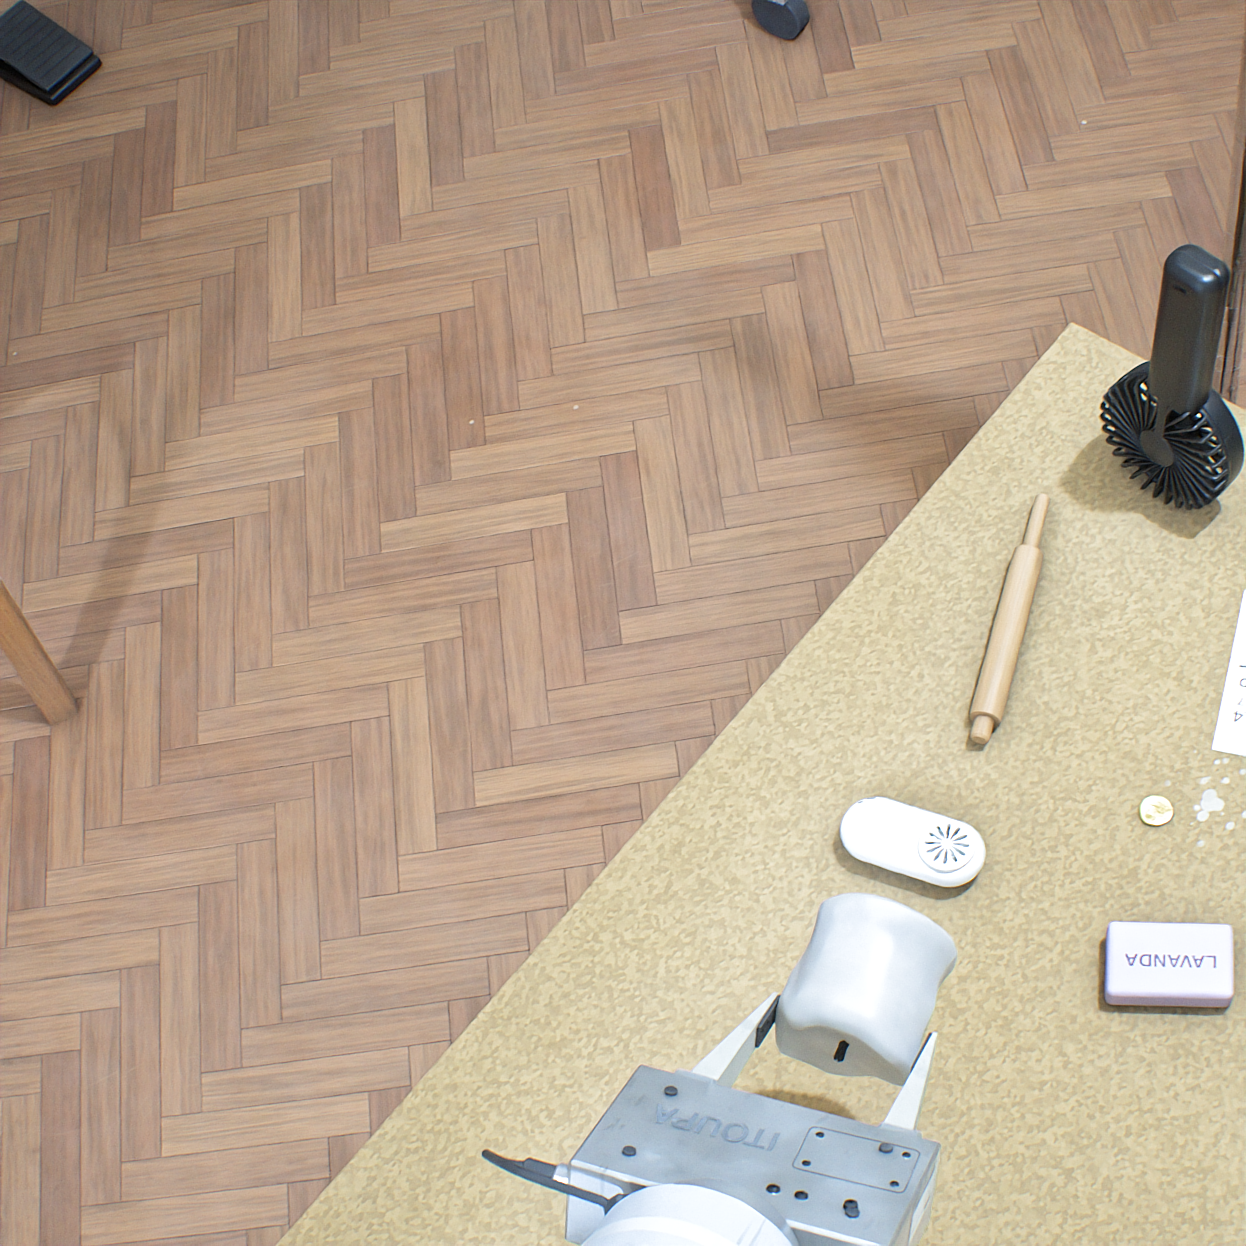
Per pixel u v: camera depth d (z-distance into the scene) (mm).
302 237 2669
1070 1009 1233
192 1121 2074
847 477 2374
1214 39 2656
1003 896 1276
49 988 2169
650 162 2659
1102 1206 1170
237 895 2200
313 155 2743
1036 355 2428
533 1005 1279
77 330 2639
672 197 2623
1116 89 2629
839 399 2430
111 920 2202
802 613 2289
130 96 2853
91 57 2880
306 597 2382
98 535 2466
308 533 2428
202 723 2314
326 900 2184
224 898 2199
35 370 2614
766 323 2501
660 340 2508
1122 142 2581
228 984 2148
